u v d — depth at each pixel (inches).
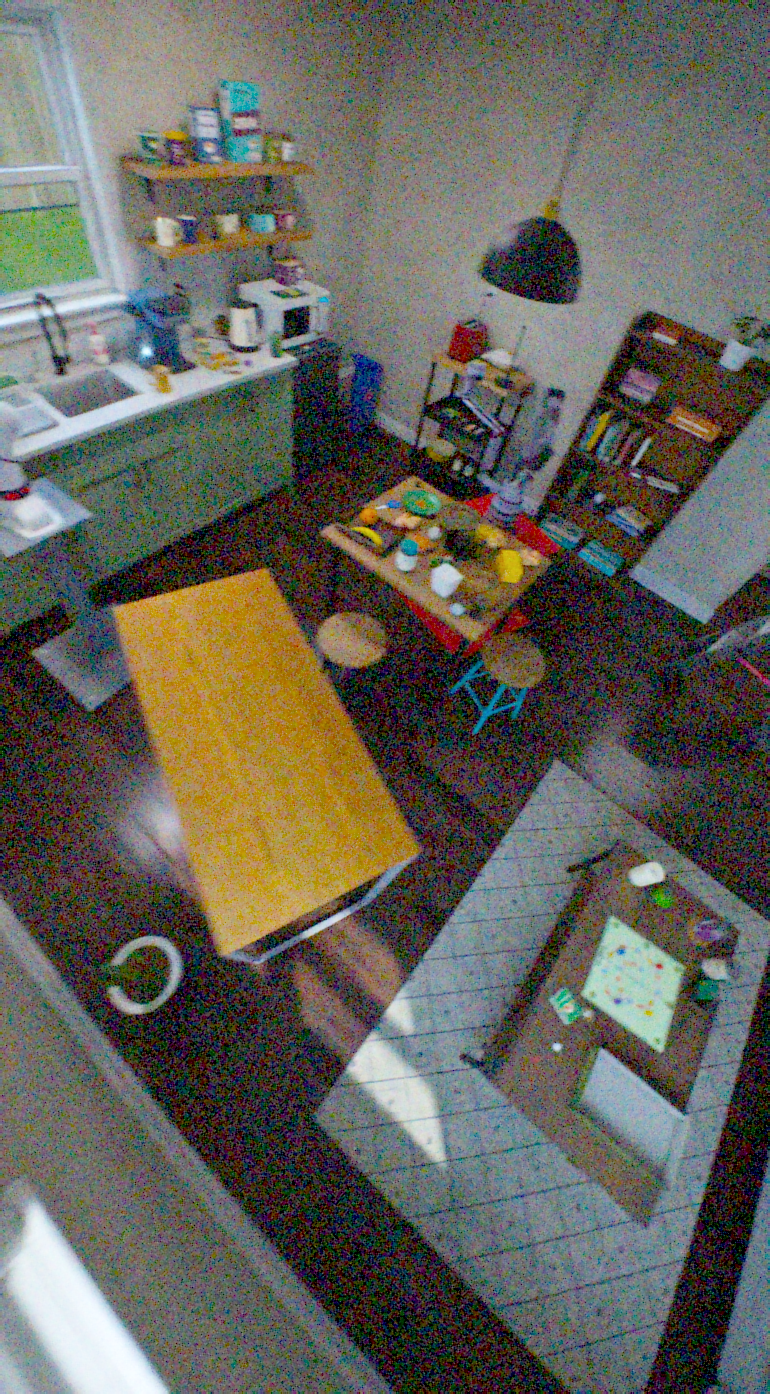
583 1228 57.17
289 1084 61.83
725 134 73.05
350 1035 65.90
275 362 99.45
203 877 39.65
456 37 86.25
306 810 44.12
